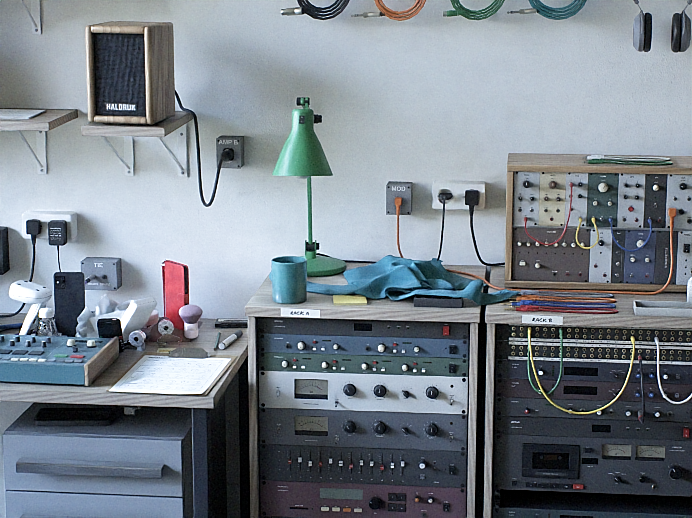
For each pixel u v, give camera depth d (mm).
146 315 3921
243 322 4151
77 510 3741
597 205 3815
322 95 4101
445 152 4097
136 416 3850
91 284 4216
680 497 3841
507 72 4038
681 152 4032
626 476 3725
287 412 3782
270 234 4192
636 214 3809
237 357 3874
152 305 3902
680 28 3843
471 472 3743
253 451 3791
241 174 4167
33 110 4111
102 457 3707
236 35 4093
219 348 3946
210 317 4257
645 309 3625
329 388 3759
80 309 4038
